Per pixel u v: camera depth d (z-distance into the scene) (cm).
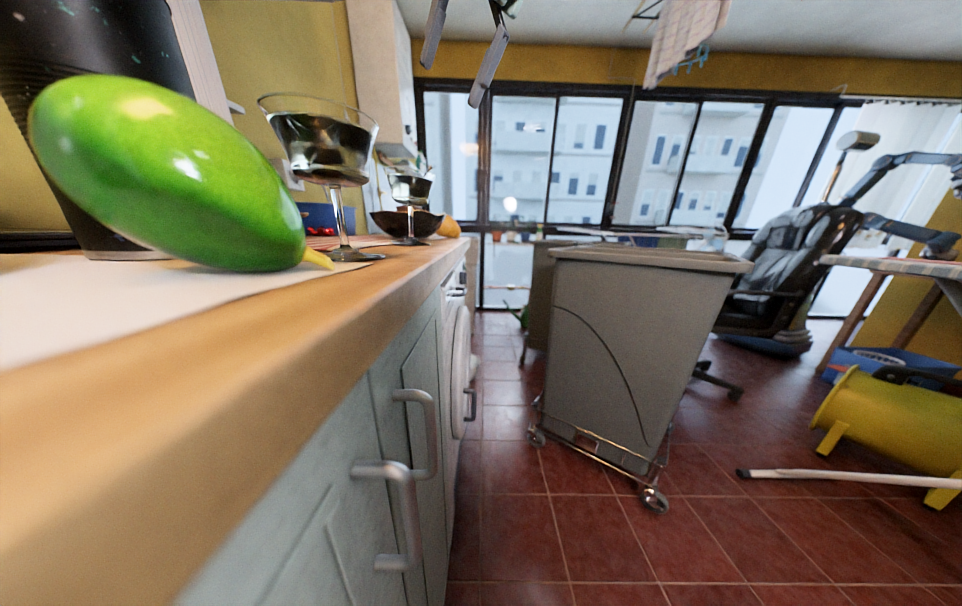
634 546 80.0
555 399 102.1
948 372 147.8
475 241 201.2
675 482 101.0
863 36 200.0
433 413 22.4
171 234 13.1
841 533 85.1
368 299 12.4
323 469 12.2
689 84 228.8
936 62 224.1
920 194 255.0
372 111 133.0
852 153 238.7
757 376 179.3
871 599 69.7
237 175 13.6
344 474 14.1
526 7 182.7
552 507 90.7
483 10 186.2
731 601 68.5
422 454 33.6
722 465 109.0
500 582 71.1
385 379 19.9
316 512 11.5
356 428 15.4
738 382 171.3
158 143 11.7
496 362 188.1
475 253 204.7
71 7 16.2
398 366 23.0
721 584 71.9
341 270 19.1
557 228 273.0
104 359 6.4
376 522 18.8
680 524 86.4
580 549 78.8
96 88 11.1
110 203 11.8
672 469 106.5
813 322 298.0
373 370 17.6
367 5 118.1
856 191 182.0
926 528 87.3
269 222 15.1
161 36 19.7
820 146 251.0
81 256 22.3
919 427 92.2
